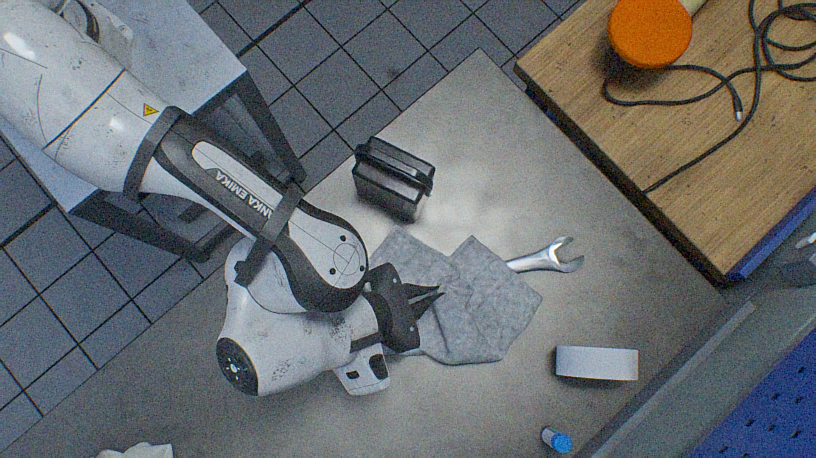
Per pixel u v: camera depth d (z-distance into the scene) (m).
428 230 1.039
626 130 1.155
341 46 2.060
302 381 0.711
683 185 1.137
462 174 1.056
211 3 2.082
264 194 0.616
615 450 0.919
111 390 0.990
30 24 0.543
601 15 1.195
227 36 2.062
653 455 0.813
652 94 1.168
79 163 0.585
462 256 1.011
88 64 0.567
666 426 0.856
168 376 0.995
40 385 1.862
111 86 0.577
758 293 1.008
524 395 0.993
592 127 1.156
